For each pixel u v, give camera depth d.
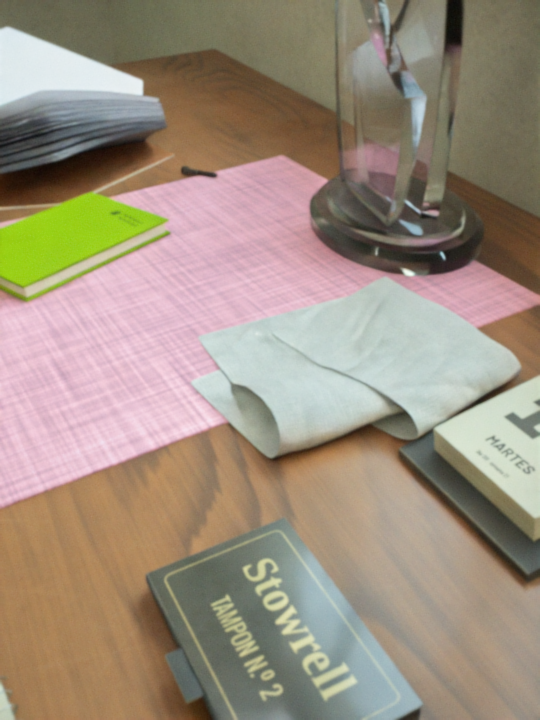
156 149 0.876
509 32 0.682
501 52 0.697
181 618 0.346
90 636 0.355
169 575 0.365
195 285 0.616
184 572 0.366
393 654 0.339
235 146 0.879
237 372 0.511
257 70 1.169
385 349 0.515
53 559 0.393
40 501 0.428
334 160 0.828
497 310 0.563
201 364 0.525
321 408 0.448
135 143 0.896
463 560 0.380
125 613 0.364
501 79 0.706
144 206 0.749
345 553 0.386
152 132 0.867
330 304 0.579
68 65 0.884
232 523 0.407
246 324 0.562
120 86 0.898
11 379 0.522
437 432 0.422
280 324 0.560
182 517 0.412
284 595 0.353
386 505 0.412
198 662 0.327
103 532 0.406
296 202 0.739
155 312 0.584
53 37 1.797
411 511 0.407
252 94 1.041
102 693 0.332
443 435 0.418
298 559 0.369
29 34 1.774
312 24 0.985
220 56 1.216
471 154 0.772
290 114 0.964
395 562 0.380
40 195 0.781
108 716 0.323
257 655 0.328
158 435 0.466
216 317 0.574
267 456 0.445
